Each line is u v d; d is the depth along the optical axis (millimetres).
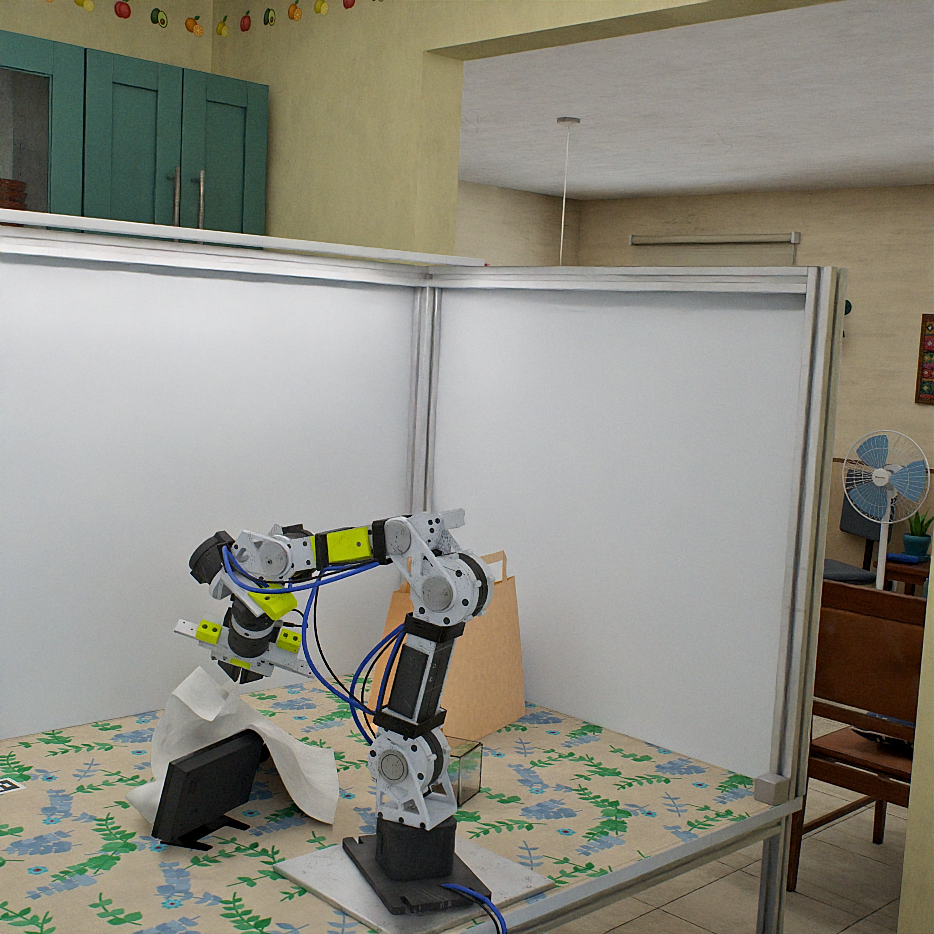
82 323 2052
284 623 1715
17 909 1467
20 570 2026
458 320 2495
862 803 3907
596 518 2255
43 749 2003
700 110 4550
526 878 1599
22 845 1642
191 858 1629
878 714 3591
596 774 2018
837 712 3525
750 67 3800
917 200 6271
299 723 2198
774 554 1992
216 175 2938
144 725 2145
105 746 2032
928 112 4368
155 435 2166
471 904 1516
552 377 2320
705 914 3465
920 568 5929
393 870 1551
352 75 2854
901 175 5965
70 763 1948
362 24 2823
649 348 2156
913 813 1975
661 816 1854
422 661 1529
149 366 2143
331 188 2921
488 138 5469
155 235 1956
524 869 1625
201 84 2875
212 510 2261
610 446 2226
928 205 6232
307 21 2960
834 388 1900
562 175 6614
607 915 3429
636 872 1691
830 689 3527
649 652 2180
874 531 6279
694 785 1991
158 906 1493
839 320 1888
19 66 2576
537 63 3897
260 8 3086
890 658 3381
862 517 6383
